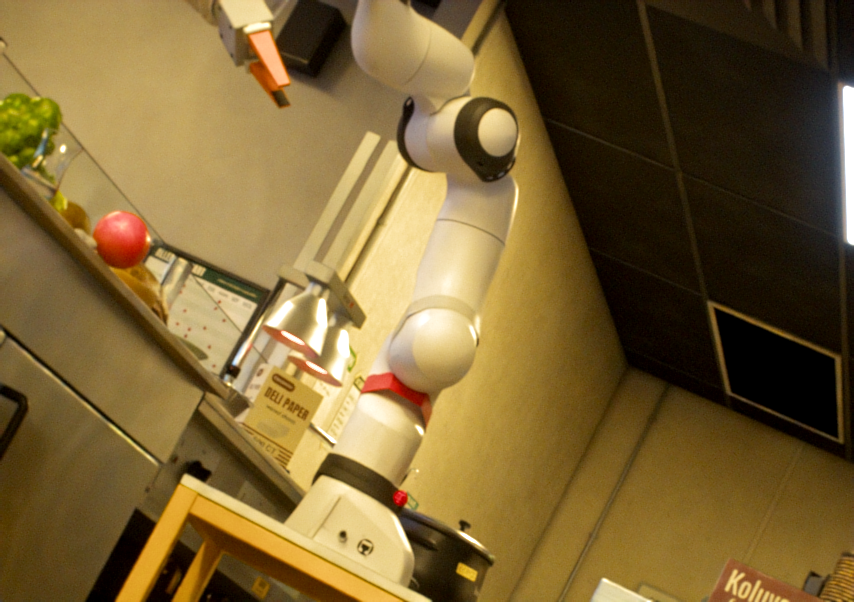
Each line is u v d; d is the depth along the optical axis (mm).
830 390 8368
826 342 7850
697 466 9419
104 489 3050
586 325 8683
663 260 7902
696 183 6946
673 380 9489
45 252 2619
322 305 5090
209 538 2980
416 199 6329
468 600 5293
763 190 6695
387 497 2886
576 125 6989
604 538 9392
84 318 2784
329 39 6581
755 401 9085
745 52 5767
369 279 6246
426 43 2872
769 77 5845
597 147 7091
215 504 2733
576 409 9092
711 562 9267
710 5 5544
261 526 2727
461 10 6159
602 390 9375
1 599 2887
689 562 9285
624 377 9616
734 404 9354
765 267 7396
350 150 6507
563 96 6793
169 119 6664
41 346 2707
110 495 3077
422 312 2896
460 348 2858
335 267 5966
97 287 2783
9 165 2382
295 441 3770
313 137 6545
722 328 8309
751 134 6305
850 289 7171
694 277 7909
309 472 6444
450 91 2928
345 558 2714
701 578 9252
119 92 6732
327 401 6333
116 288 2750
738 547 9266
